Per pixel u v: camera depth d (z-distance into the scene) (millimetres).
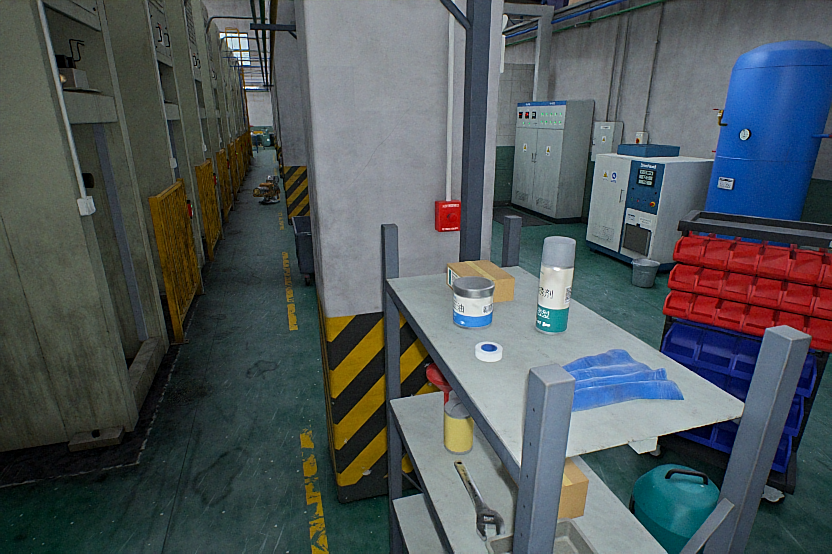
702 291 2242
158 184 4553
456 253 1993
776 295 2195
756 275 2288
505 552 933
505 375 829
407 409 1406
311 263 5064
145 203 4574
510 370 846
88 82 3006
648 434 673
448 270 1249
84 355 2578
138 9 4067
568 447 649
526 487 600
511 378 820
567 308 969
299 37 1813
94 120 2698
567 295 956
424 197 1873
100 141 3095
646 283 5060
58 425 2659
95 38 2943
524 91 8951
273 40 4371
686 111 5844
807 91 3867
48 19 2846
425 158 1823
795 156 4042
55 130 2213
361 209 1817
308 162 1987
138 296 3484
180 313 4046
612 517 1022
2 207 2251
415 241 1922
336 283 1885
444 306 1130
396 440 1512
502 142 9157
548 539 616
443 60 1724
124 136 3195
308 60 1609
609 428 687
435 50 1704
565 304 961
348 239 1840
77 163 2320
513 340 958
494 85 1807
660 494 1763
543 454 562
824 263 1946
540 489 580
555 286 945
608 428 687
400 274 1951
